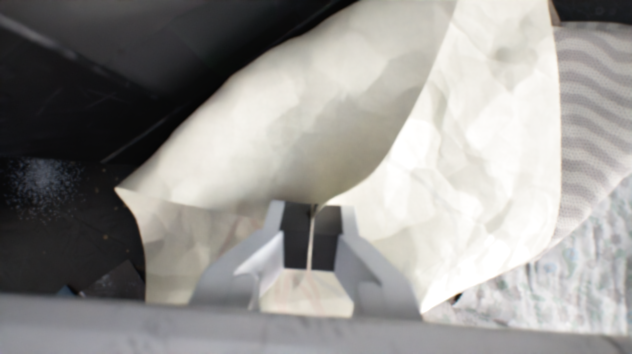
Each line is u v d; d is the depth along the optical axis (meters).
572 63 0.171
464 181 0.117
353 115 0.101
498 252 0.127
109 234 0.197
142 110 0.112
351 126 0.102
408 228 0.114
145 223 0.123
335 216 0.087
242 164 0.101
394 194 0.112
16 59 0.065
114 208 0.197
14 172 0.199
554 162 0.129
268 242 0.075
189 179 0.094
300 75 0.097
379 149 0.094
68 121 0.092
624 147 0.162
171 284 0.124
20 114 0.079
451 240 0.118
